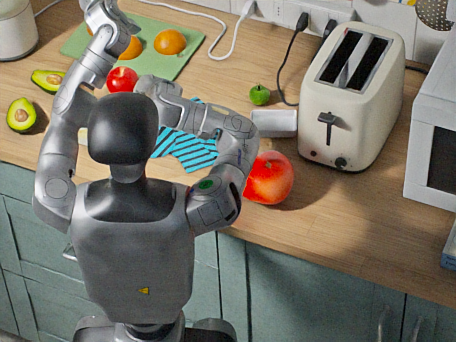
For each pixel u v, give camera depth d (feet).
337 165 7.520
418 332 7.338
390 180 7.565
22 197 8.305
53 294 9.064
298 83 8.279
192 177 7.653
